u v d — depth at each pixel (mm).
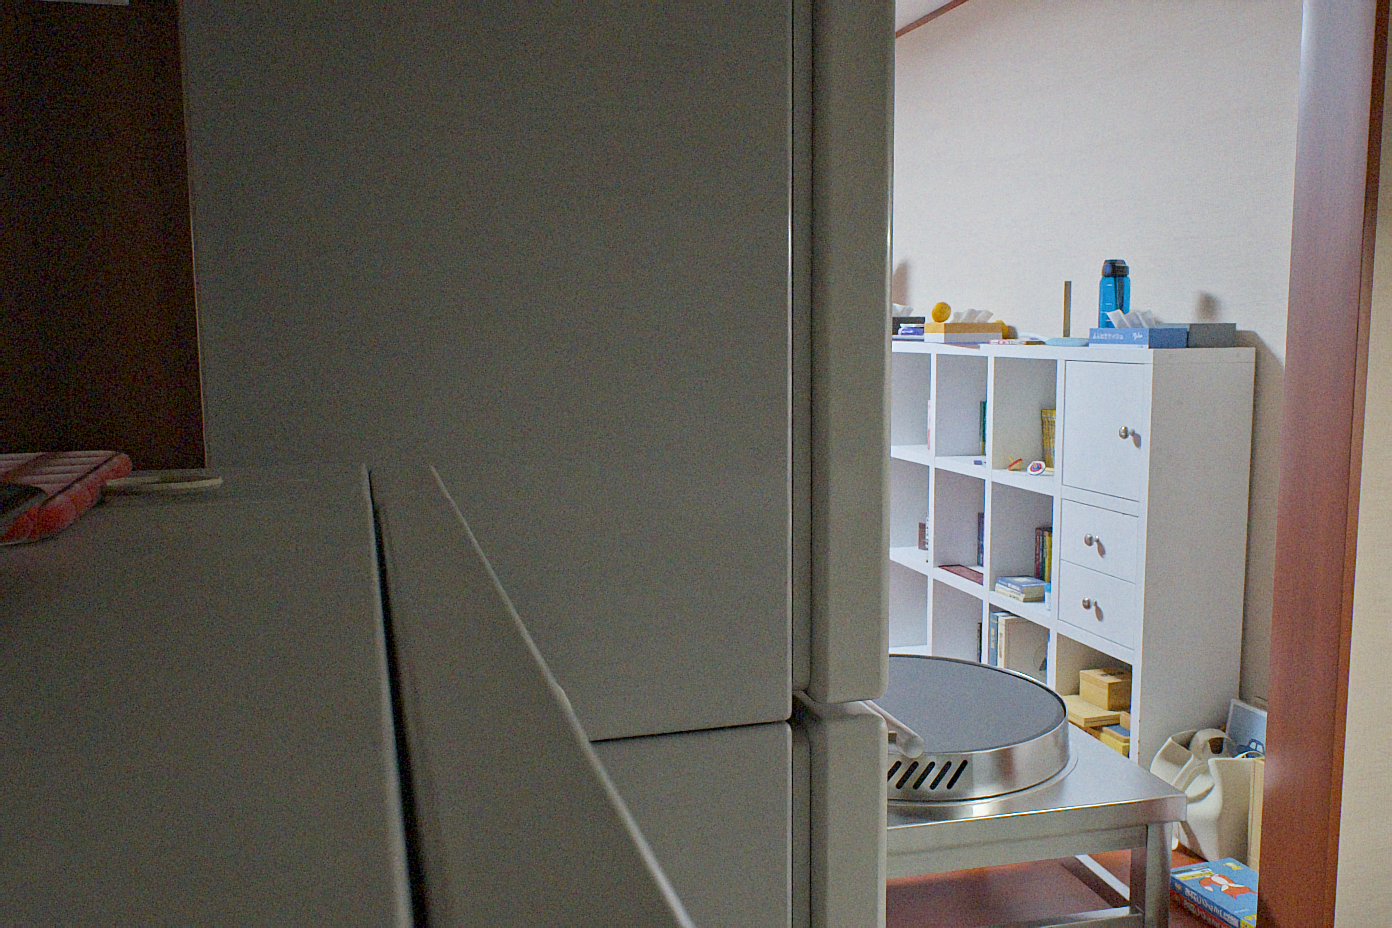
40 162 514
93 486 408
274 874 136
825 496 761
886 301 757
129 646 234
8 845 144
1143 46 3336
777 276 734
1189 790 2845
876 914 806
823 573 767
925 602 4464
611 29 688
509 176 682
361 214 662
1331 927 1904
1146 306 3372
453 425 689
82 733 184
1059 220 3768
